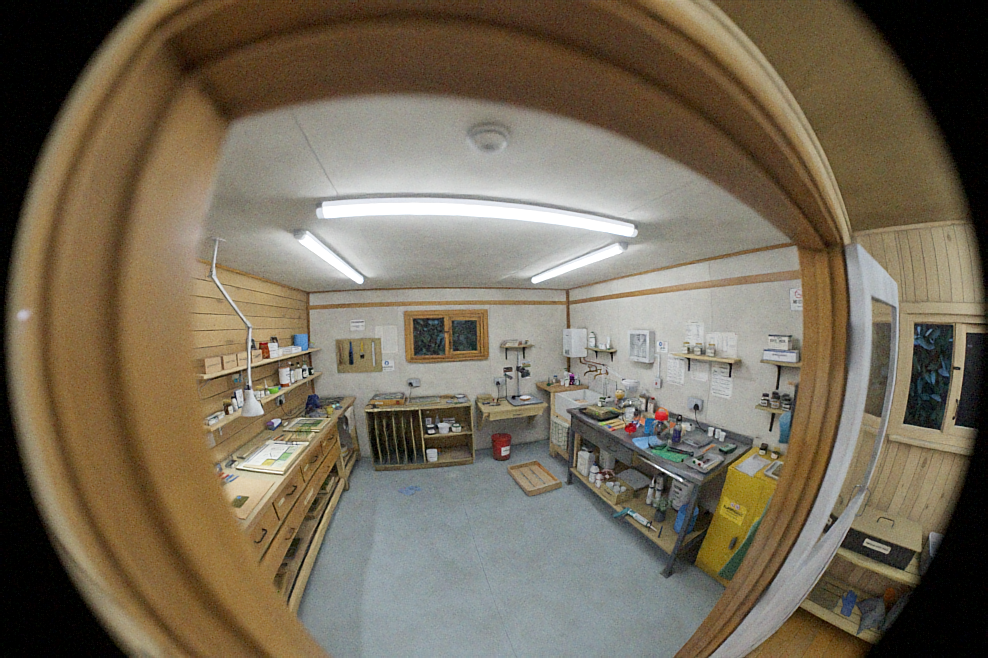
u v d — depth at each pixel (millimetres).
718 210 890
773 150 128
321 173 665
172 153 53
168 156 51
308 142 502
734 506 1040
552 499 2437
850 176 268
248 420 1601
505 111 505
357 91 122
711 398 1726
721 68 83
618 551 1574
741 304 1460
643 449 1637
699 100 113
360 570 1381
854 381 217
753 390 1356
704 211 934
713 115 123
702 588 954
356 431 3217
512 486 2735
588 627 939
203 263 1102
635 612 965
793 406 420
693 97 113
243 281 1627
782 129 107
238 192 602
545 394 3959
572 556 1613
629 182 812
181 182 69
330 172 673
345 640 746
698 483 1136
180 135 53
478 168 775
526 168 778
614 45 89
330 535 1692
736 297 1499
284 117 378
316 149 540
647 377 2478
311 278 2258
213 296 1247
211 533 75
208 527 75
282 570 986
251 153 449
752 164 151
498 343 3747
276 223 941
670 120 135
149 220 53
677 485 1716
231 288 1465
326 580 1191
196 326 1072
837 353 265
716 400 1677
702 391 1821
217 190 534
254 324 1826
